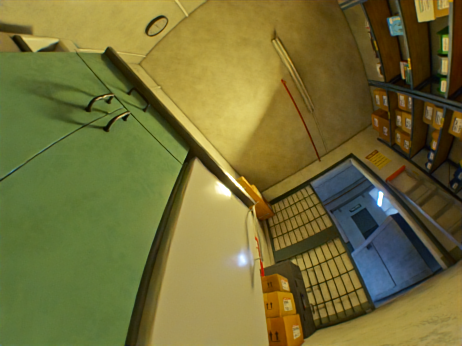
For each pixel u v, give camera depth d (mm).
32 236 106
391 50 921
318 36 1521
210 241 467
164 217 451
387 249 1255
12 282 58
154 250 351
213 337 242
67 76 254
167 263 297
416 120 1010
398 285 922
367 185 2804
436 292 281
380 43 910
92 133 290
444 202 766
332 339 459
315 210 2062
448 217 670
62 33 430
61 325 76
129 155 372
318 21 1391
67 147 218
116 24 755
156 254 345
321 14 1322
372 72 1578
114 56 456
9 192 95
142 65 1726
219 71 1861
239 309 368
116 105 404
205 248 429
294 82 1937
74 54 288
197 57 1738
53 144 192
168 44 1602
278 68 1833
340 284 1171
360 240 2187
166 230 385
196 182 592
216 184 728
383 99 1391
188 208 471
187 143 701
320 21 1386
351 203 2811
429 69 669
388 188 1401
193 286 310
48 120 188
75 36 532
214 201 629
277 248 2034
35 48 269
